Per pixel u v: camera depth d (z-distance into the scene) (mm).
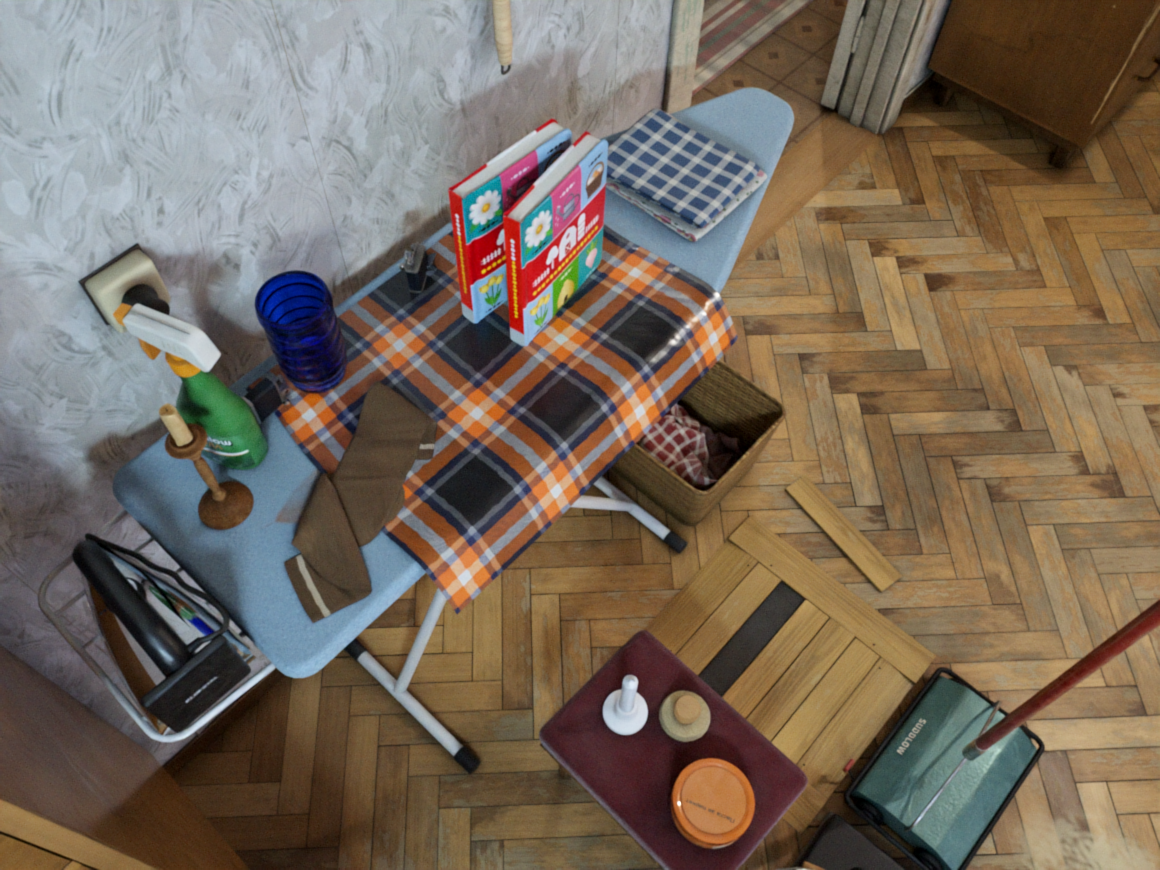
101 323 1042
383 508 1081
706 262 1273
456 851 1699
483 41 1233
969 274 2374
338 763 1776
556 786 1756
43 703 1138
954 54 2506
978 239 2433
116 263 1003
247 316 1206
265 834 1713
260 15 965
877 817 1684
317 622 1019
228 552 1060
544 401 1158
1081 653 1884
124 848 902
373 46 1100
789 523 2027
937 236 2438
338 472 1105
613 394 1170
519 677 1858
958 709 1755
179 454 964
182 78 942
